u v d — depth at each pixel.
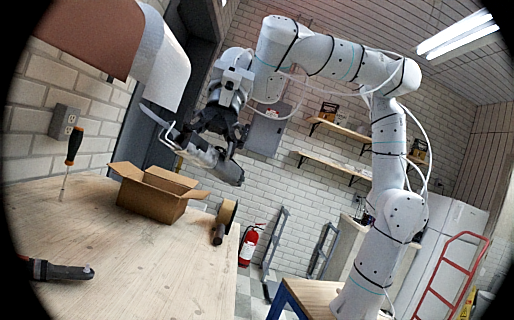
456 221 2.052
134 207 0.728
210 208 2.537
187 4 1.572
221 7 1.904
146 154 2.142
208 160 0.410
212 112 0.477
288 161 2.575
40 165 0.654
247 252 2.423
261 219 2.591
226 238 0.802
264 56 0.552
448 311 2.184
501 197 2.093
